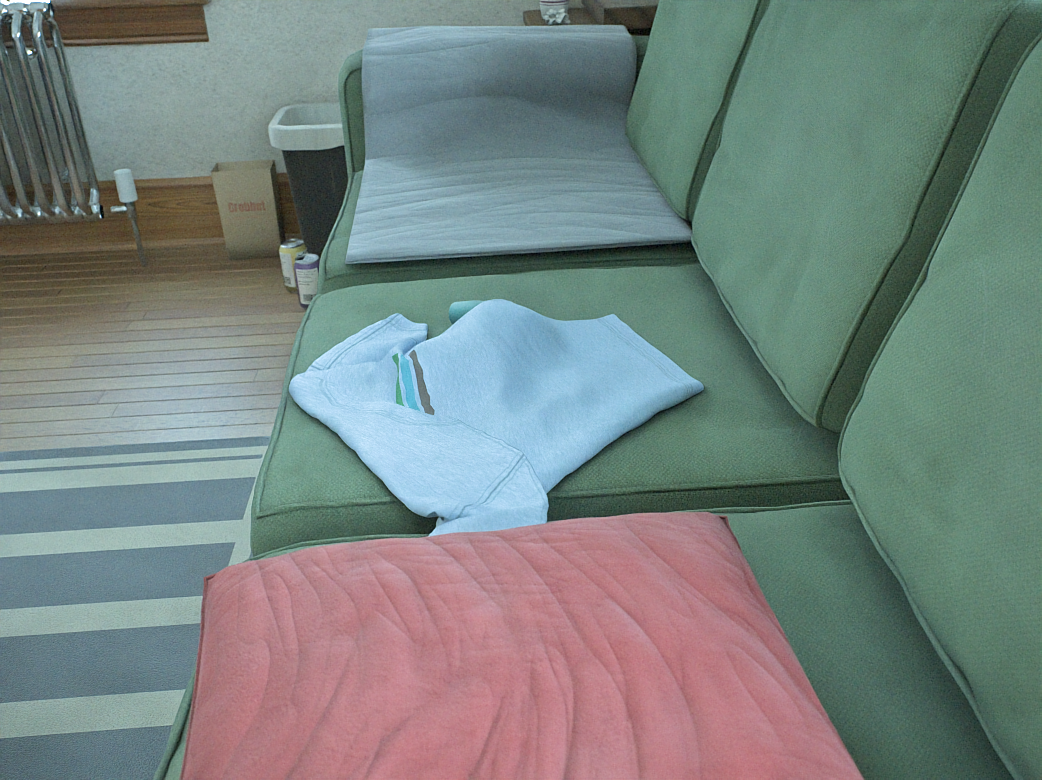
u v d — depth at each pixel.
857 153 0.877
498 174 1.686
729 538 0.673
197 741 0.535
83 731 1.220
